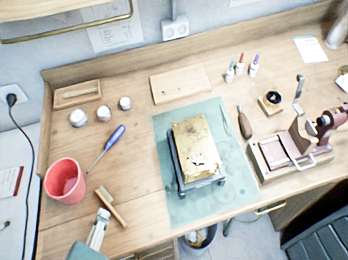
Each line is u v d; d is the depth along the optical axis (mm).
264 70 989
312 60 1006
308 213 1336
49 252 671
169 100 916
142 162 797
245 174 762
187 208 714
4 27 780
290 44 1062
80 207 730
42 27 808
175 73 978
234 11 984
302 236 1208
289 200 1279
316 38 1075
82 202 738
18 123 1079
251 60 1021
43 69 921
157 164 792
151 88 962
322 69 979
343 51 1025
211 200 724
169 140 768
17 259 817
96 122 887
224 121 866
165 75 974
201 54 1052
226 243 1495
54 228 702
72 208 730
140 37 935
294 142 736
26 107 1028
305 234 1178
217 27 998
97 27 860
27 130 1076
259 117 872
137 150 821
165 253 985
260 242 1491
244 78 971
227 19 1002
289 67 992
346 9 938
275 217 1479
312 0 1064
